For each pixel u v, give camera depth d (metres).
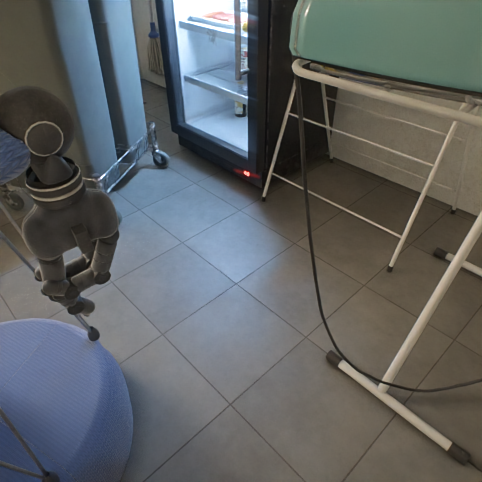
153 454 0.942
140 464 0.926
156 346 1.175
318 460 0.923
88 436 0.804
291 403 1.030
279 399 1.040
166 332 1.213
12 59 1.267
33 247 0.469
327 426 0.983
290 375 1.092
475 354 1.128
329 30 0.364
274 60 1.464
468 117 0.299
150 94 2.782
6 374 0.910
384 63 0.343
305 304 1.285
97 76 1.420
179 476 0.904
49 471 0.726
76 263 0.551
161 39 1.765
